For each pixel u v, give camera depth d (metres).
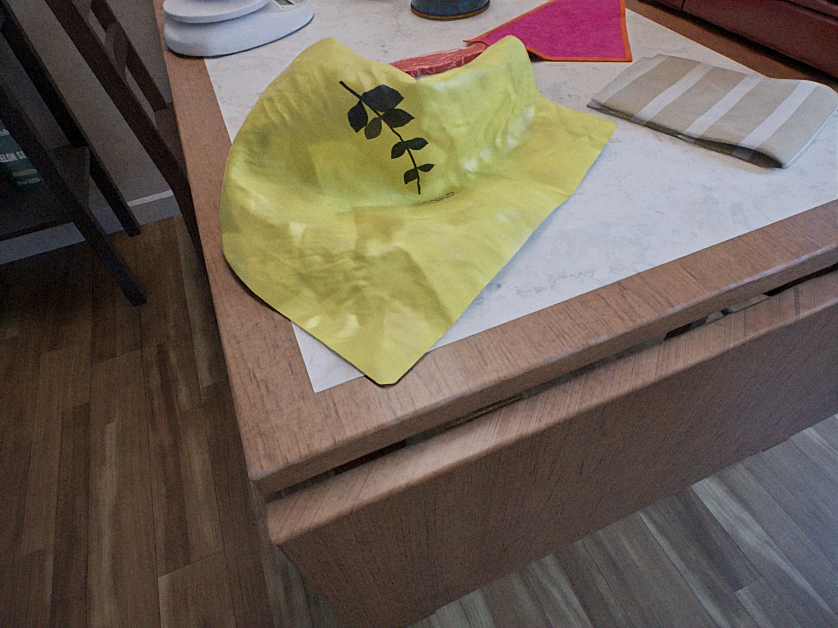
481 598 0.927
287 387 0.346
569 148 0.484
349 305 0.379
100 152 1.529
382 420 0.325
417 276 0.378
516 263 0.409
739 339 0.386
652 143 0.509
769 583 0.915
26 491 1.116
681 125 0.511
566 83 0.601
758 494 1.017
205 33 0.695
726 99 0.530
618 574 0.939
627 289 0.385
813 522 0.977
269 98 0.419
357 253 0.385
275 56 0.703
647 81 0.563
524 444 0.353
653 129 0.525
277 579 0.969
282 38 0.743
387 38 0.719
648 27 0.690
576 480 0.456
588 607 0.908
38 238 1.617
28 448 1.186
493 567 0.554
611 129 0.495
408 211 0.416
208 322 1.409
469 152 0.478
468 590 0.582
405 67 0.632
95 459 1.157
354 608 0.460
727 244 0.410
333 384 0.344
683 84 0.556
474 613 0.912
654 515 1.003
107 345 1.377
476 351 0.356
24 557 1.024
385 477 0.332
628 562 0.951
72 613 0.952
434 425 0.346
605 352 0.371
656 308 0.371
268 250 0.398
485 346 0.358
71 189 1.187
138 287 1.435
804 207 0.432
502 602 0.921
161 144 0.962
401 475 0.332
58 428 1.216
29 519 1.075
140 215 1.694
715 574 0.929
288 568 0.981
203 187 0.508
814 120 0.490
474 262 0.386
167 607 0.949
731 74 0.561
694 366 0.377
